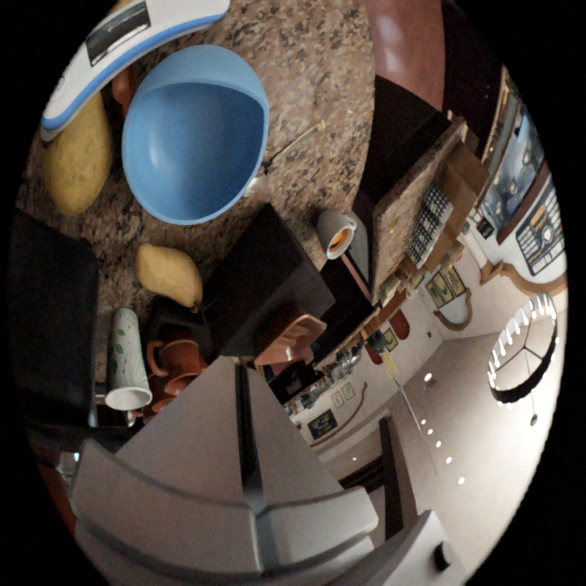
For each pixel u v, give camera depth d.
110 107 0.051
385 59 0.694
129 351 0.169
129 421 0.277
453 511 0.692
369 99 0.176
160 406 0.280
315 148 0.210
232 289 0.239
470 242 2.361
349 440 6.733
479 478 0.638
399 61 0.700
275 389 6.432
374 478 3.234
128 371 0.154
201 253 0.231
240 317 0.223
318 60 0.120
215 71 0.055
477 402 1.692
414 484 1.827
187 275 0.190
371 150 0.480
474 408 1.688
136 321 0.211
